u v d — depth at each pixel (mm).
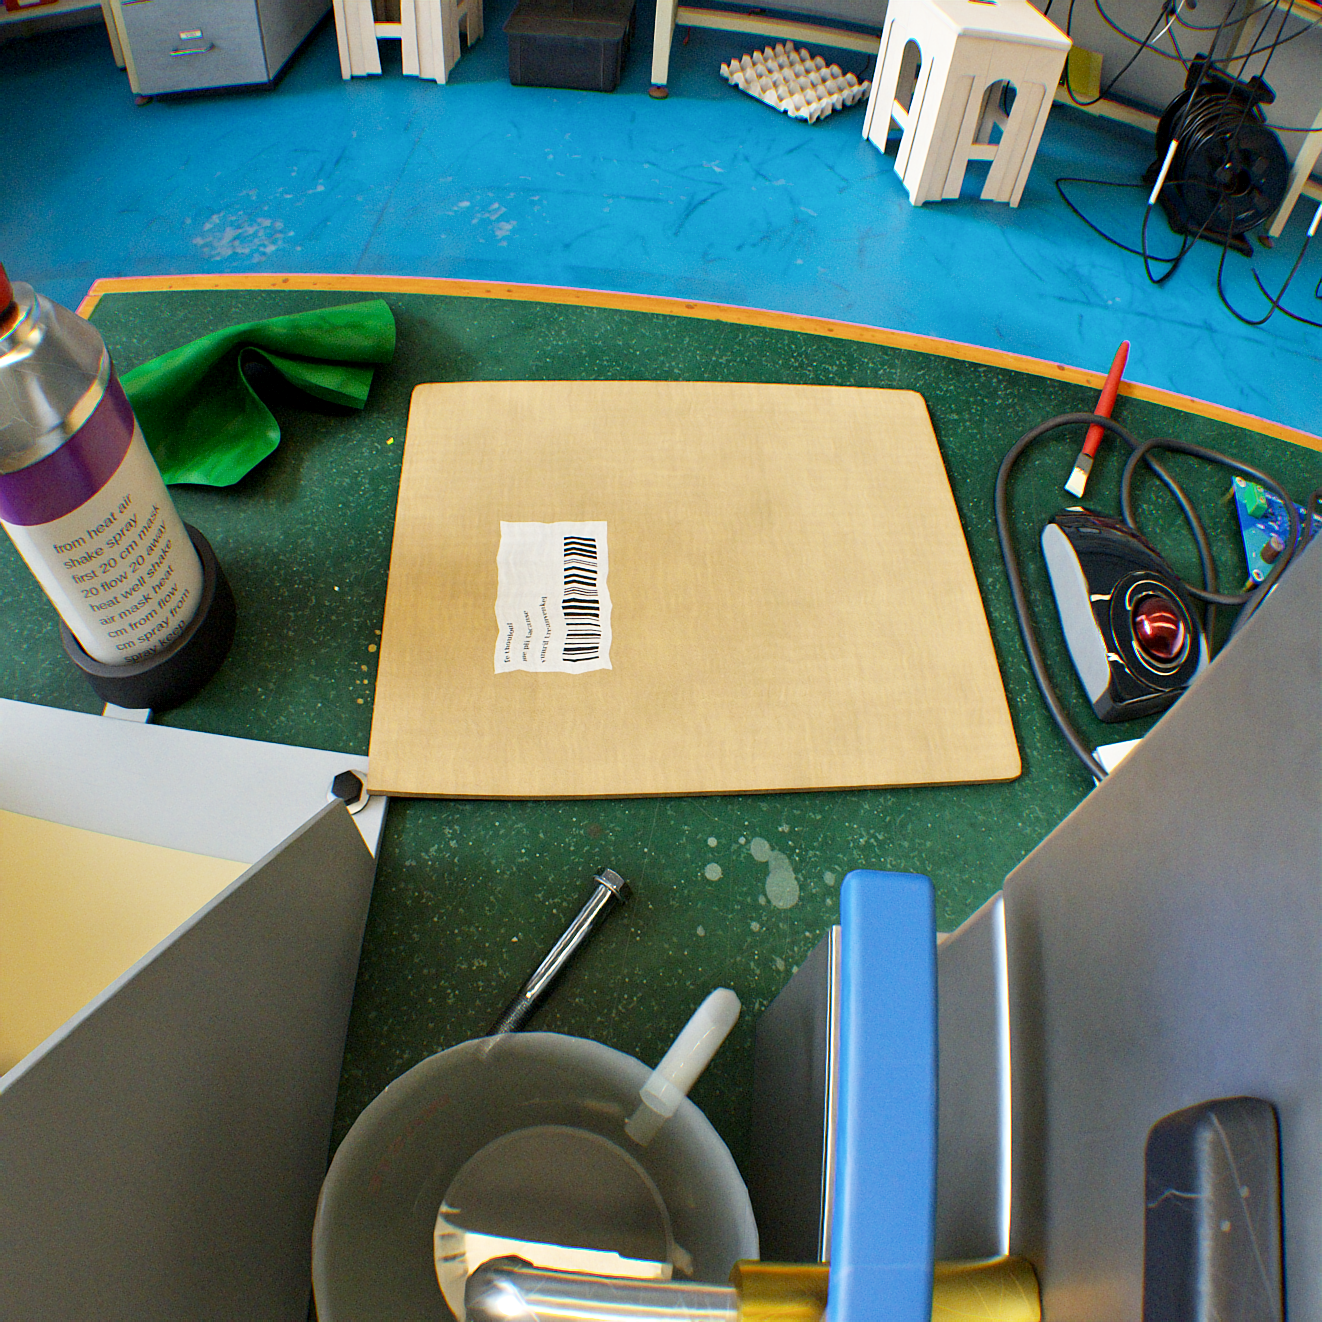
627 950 345
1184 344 1804
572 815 370
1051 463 483
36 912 323
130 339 493
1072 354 1732
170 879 337
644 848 366
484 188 1862
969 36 1583
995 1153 121
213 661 385
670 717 389
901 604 424
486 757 373
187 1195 183
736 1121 317
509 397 472
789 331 517
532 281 1709
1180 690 393
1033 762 394
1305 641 69
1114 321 1808
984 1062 132
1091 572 406
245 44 1933
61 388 259
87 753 360
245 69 1993
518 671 395
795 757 383
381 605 412
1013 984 126
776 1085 280
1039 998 117
